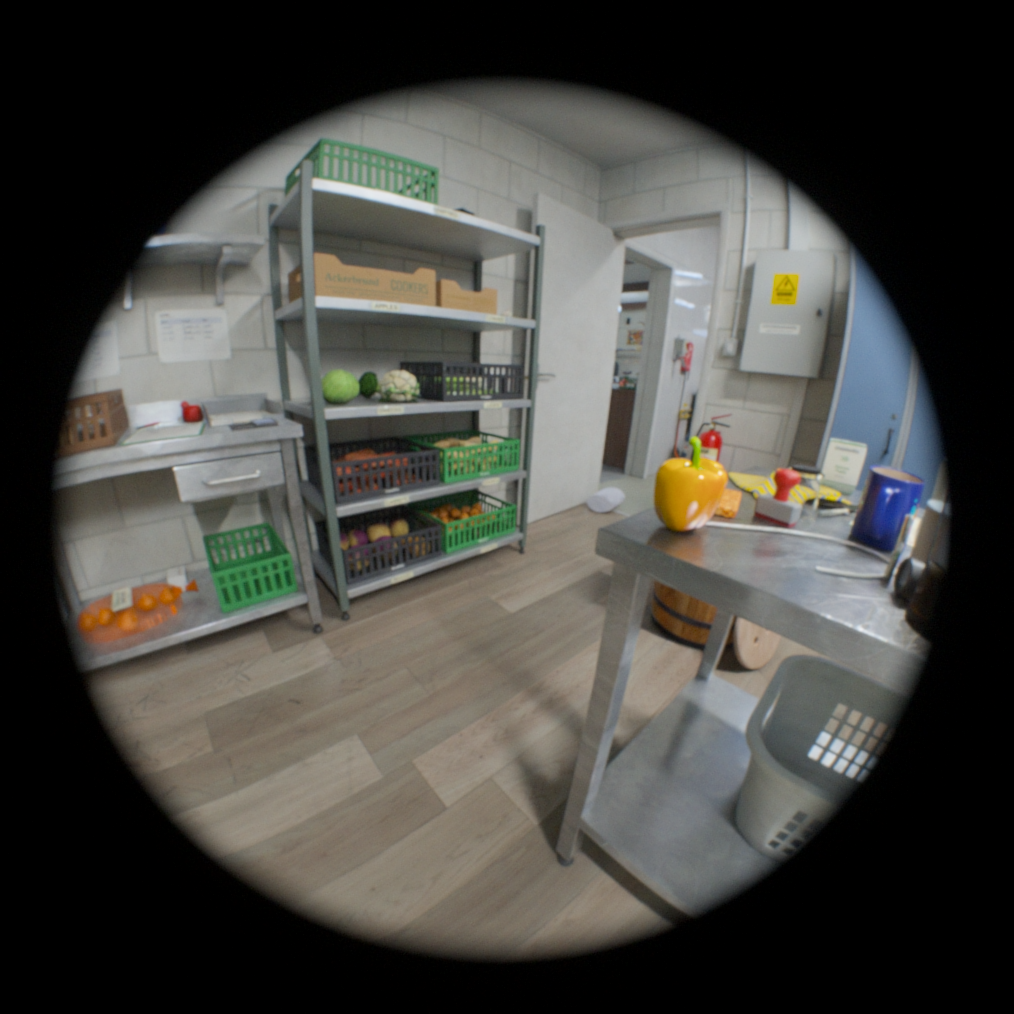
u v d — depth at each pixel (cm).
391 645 152.6
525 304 237.4
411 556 192.8
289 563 144.8
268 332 154.2
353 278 130.1
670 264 324.0
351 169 114.9
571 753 110.4
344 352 177.9
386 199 122.6
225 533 159.7
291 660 141.1
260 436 118.6
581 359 263.8
